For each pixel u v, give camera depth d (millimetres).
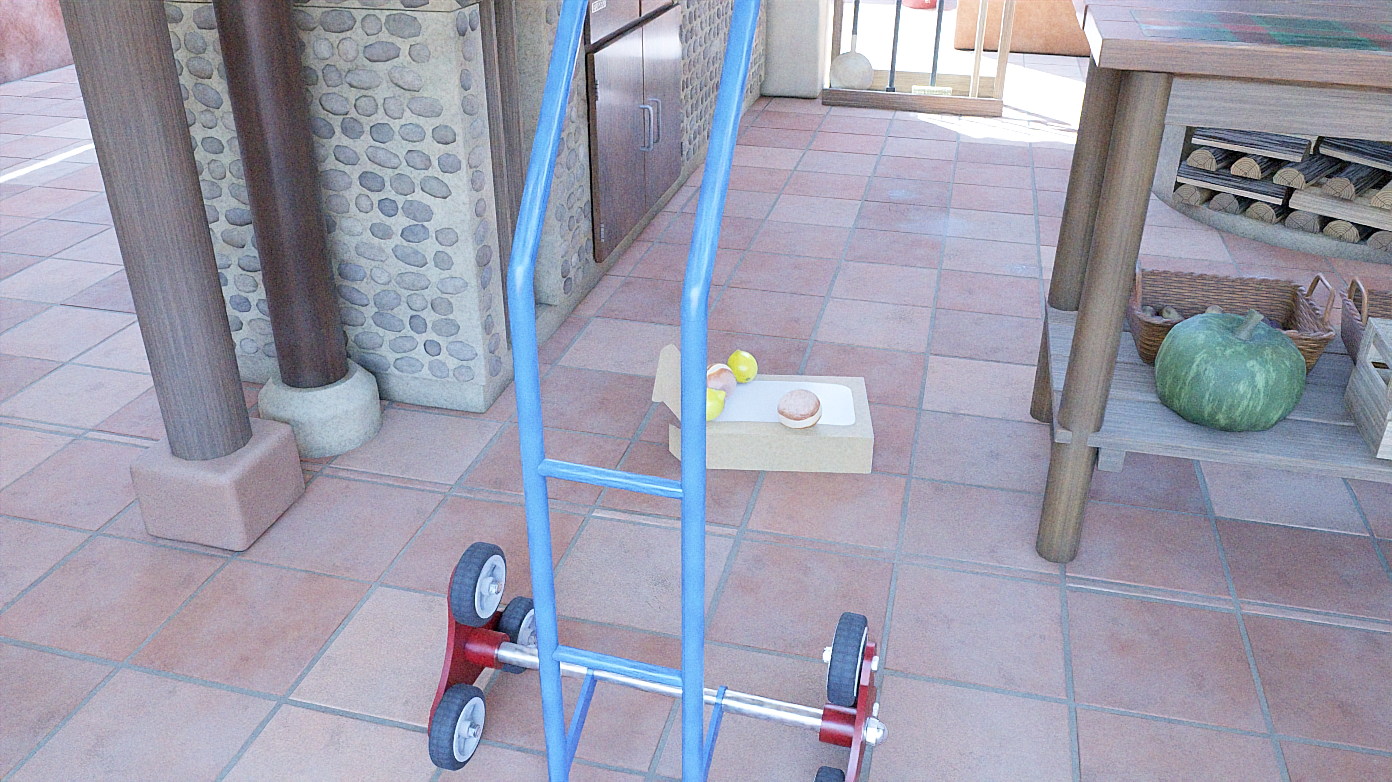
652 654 1671
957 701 1585
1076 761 1487
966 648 1686
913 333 2702
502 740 1512
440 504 2031
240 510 1848
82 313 2780
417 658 1657
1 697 1570
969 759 1487
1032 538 1943
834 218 3461
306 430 2136
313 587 1806
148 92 1580
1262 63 1438
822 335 2688
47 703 1561
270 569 1847
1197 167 3412
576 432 2269
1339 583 1830
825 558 1888
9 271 3037
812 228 3376
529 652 1489
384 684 1607
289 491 1985
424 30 1944
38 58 5340
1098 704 1581
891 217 3474
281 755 1482
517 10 2328
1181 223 3451
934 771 1468
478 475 2115
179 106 1641
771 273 3046
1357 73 1415
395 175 2092
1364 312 1891
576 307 2829
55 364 2524
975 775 1461
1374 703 1579
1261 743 1511
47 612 1741
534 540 1206
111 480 2088
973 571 1862
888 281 3002
